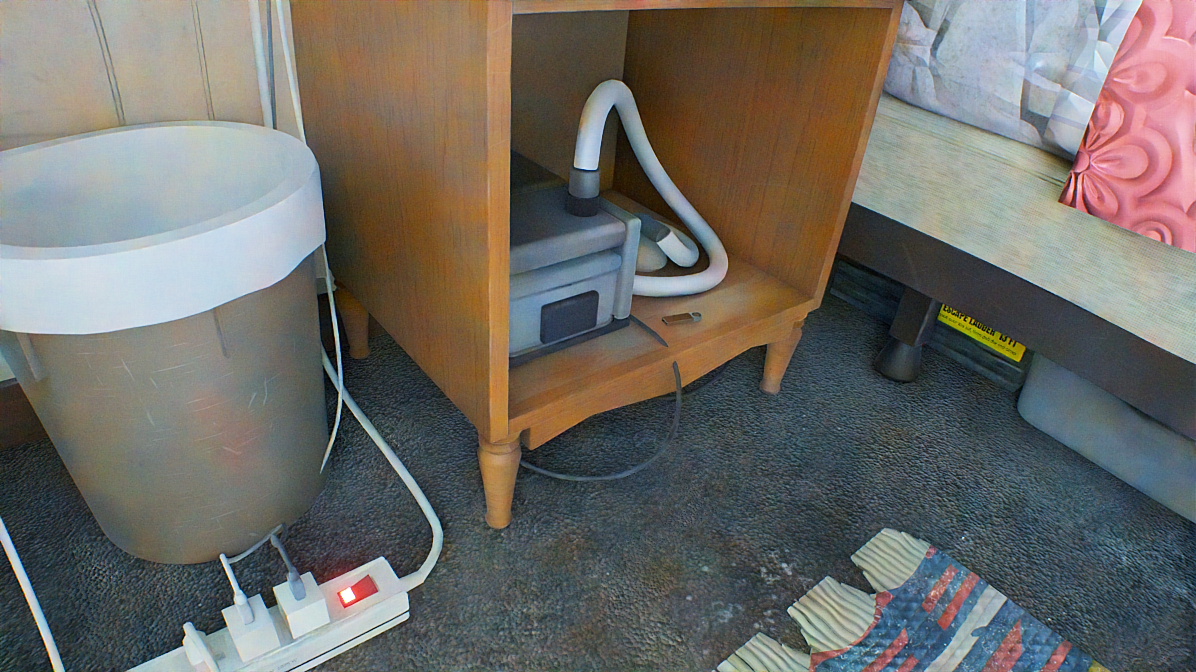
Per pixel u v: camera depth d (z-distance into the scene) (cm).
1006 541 69.8
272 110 63.0
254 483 58.1
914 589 63.6
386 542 63.7
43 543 59.4
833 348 97.0
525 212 62.7
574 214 62.9
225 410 52.5
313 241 53.9
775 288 80.4
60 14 55.3
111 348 45.3
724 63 79.2
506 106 43.2
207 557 59.6
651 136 91.9
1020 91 64.8
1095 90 58.4
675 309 74.6
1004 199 70.6
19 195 53.6
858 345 98.2
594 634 57.8
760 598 62.1
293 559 61.3
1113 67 56.4
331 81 61.6
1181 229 55.4
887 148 79.2
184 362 48.3
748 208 82.7
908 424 84.4
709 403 84.5
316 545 62.8
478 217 47.5
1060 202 62.4
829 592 62.7
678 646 57.5
